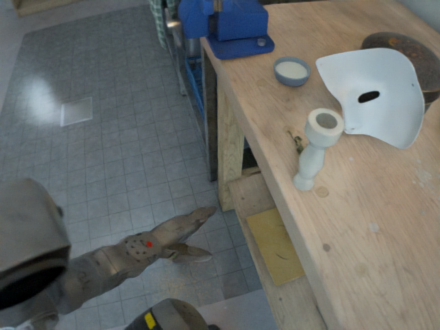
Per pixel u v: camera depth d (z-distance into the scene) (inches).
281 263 38.54
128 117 67.81
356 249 14.76
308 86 21.90
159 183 57.78
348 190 16.80
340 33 26.56
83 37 88.81
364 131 18.66
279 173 17.48
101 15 97.02
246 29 23.83
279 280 37.24
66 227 52.13
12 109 70.37
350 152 18.38
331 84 18.65
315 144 13.43
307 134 13.52
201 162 60.62
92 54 82.91
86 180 58.04
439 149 18.59
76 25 93.77
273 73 22.71
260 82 22.05
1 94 74.09
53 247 5.56
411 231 15.22
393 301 13.10
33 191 6.60
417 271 13.90
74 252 49.44
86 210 54.24
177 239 19.88
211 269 48.35
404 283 13.58
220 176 47.68
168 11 24.66
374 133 18.31
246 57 23.87
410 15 30.05
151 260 17.71
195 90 60.99
